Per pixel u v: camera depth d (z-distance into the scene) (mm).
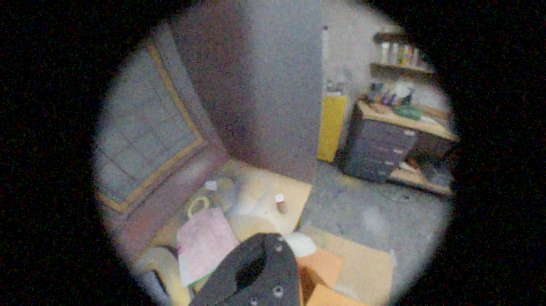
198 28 142
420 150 838
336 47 759
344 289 457
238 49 164
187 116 357
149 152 262
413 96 607
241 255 67
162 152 295
